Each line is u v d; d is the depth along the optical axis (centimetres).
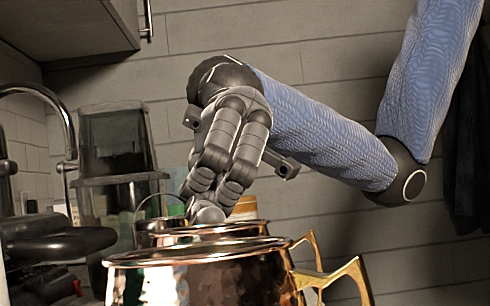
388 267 249.8
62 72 250.9
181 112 250.8
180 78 251.4
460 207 237.1
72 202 249.2
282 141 114.0
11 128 206.7
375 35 252.8
